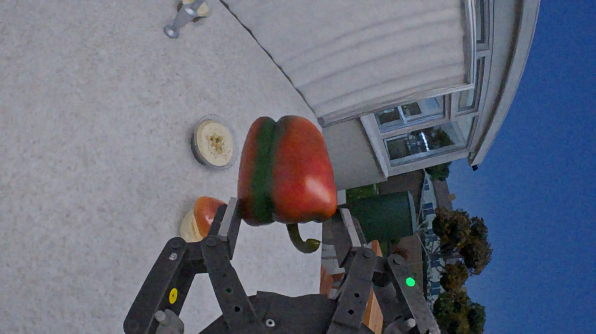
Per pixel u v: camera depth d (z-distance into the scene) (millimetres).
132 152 247
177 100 343
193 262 83
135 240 220
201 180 369
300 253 615
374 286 100
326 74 796
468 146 1483
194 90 386
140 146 262
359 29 596
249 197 127
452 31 486
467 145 1491
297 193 117
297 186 117
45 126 106
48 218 100
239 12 564
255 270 431
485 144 1314
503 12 383
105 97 202
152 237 249
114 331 126
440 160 1753
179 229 299
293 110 805
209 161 361
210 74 436
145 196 256
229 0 519
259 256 457
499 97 880
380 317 1255
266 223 131
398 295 77
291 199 116
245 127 523
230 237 100
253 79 600
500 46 564
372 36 612
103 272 155
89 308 111
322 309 68
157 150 292
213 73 445
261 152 133
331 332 52
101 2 150
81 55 147
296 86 865
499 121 1024
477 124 1193
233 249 110
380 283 96
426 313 62
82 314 97
